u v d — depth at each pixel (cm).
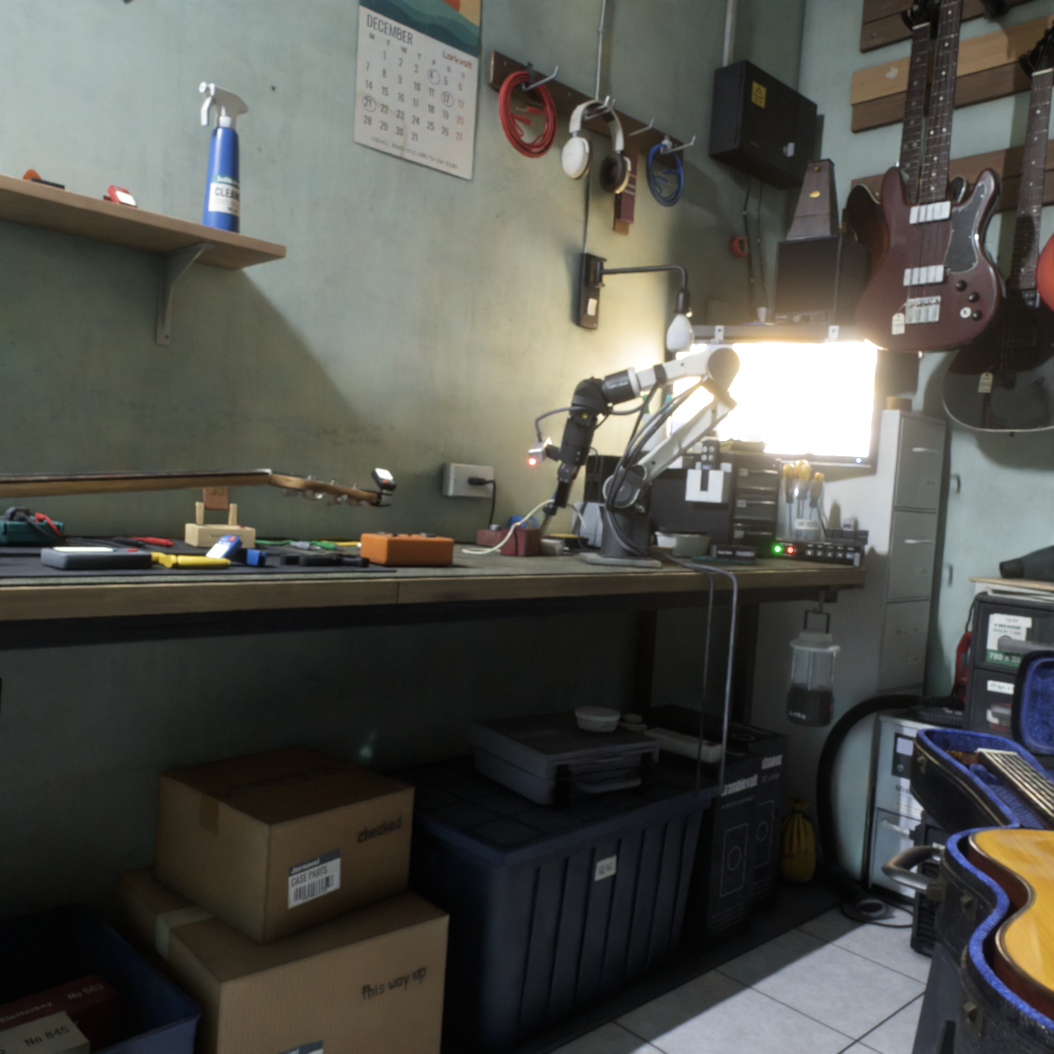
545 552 187.7
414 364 200.8
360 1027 136.7
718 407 169.6
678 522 221.4
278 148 176.0
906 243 223.3
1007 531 244.8
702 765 196.1
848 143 278.3
